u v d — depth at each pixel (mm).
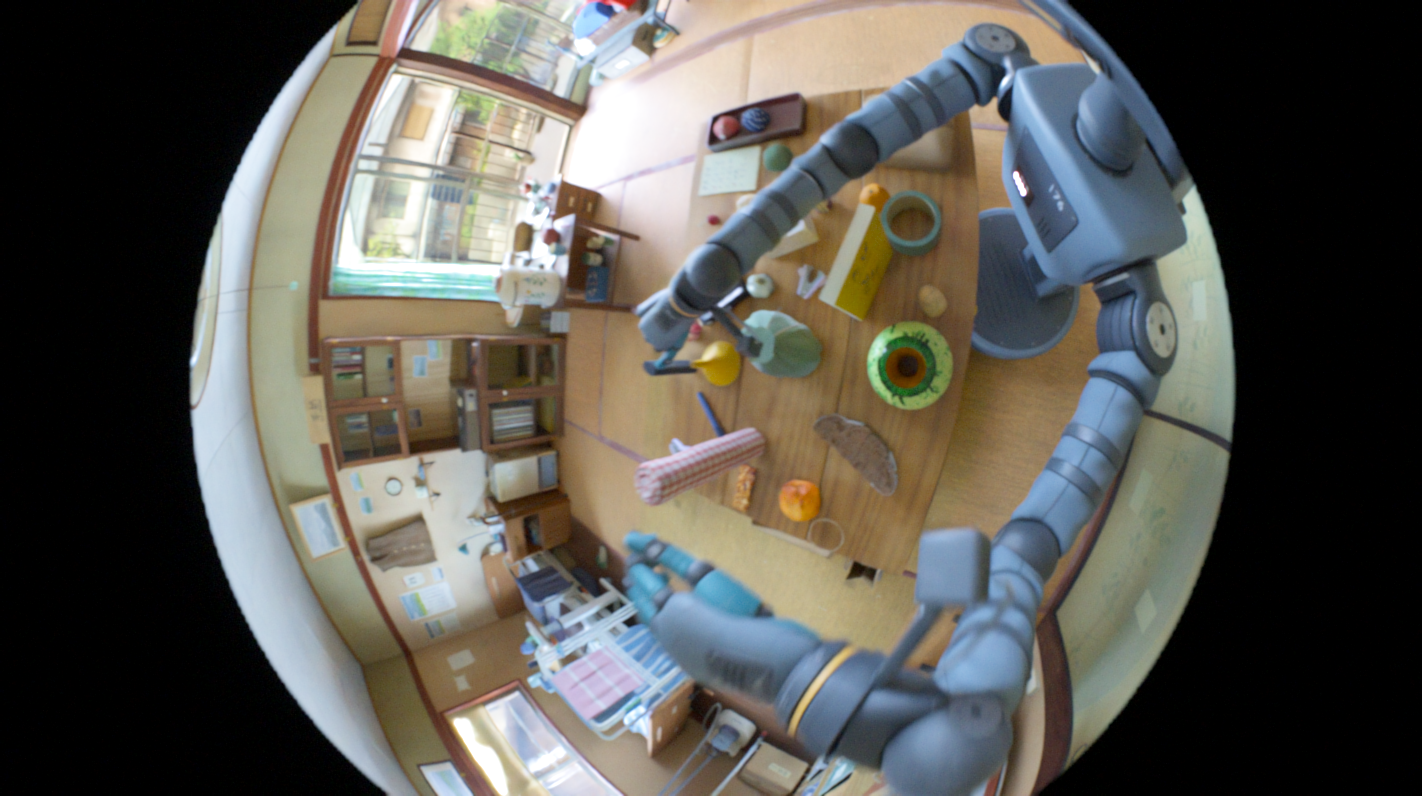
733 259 355
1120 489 521
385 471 1596
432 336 1648
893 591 1091
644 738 1612
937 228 376
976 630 121
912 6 703
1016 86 157
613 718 998
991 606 139
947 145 350
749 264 363
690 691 1568
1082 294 635
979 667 90
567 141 2331
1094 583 483
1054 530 188
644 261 1797
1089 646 341
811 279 553
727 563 1599
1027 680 82
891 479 481
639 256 1820
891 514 491
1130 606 253
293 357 965
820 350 539
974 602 66
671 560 193
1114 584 377
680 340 493
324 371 1039
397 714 931
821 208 501
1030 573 164
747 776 1211
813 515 561
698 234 691
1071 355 685
